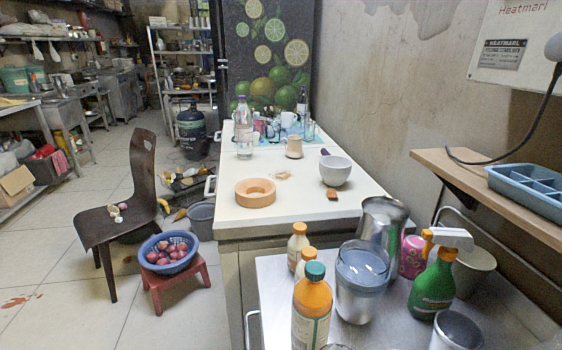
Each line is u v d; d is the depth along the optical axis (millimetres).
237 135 1154
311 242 838
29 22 3385
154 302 1410
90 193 2615
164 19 3640
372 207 672
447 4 738
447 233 496
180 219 2243
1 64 2937
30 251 1889
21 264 1778
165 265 1353
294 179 1038
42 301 1527
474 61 540
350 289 505
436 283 539
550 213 399
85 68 4570
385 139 1094
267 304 612
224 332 1372
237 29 1620
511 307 595
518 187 432
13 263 1786
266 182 936
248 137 1157
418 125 890
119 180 2865
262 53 1700
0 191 2079
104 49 5015
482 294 641
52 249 1909
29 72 3083
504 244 621
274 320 577
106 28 5467
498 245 636
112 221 1534
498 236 634
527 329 563
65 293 1576
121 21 6241
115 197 2552
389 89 1043
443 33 761
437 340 467
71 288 1609
